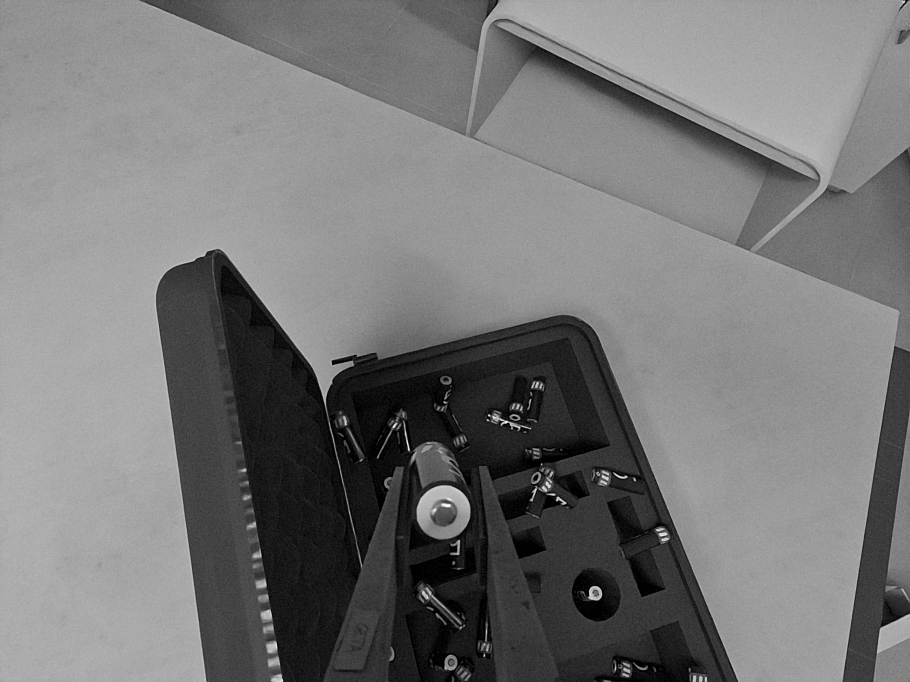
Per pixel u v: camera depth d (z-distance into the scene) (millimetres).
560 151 1106
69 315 687
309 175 779
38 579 589
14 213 727
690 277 768
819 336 752
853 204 1849
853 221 1826
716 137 1146
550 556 537
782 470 686
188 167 769
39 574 591
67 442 637
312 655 305
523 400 650
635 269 766
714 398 711
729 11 857
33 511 611
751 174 1120
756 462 687
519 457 647
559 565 535
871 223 1828
